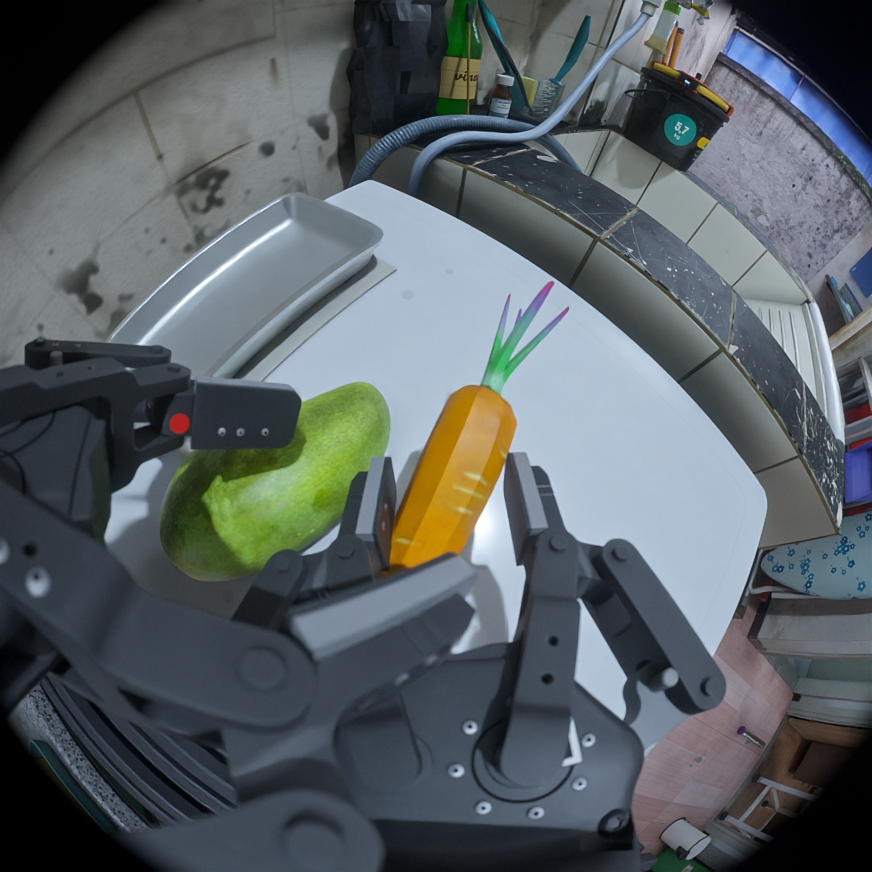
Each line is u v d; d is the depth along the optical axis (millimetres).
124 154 104
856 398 604
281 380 199
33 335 122
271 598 72
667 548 187
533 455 200
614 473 201
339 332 215
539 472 115
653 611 64
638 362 238
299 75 167
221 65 101
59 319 146
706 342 223
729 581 183
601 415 215
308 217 238
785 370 223
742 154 818
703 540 191
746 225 386
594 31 183
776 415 199
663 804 582
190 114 126
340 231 230
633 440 211
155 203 173
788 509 232
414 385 207
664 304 233
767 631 814
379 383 205
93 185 99
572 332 237
